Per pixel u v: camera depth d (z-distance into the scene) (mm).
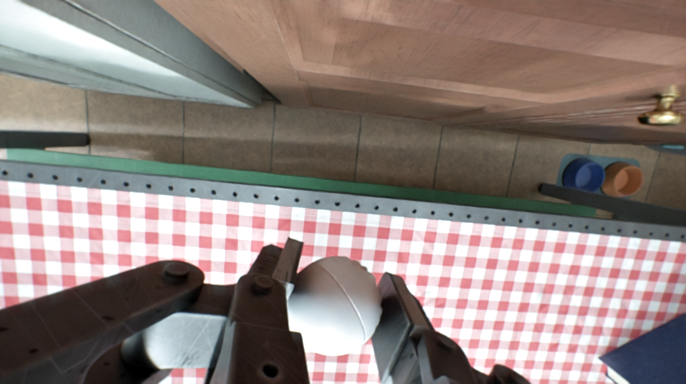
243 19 220
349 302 92
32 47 419
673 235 426
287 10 213
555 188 1163
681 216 762
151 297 54
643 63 231
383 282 116
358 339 93
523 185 1248
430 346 75
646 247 425
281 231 372
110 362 59
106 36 307
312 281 96
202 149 1102
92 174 339
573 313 436
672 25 165
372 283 101
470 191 1231
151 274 59
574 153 1241
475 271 408
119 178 342
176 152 1095
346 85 446
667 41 202
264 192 361
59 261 354
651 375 405
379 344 98
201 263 370
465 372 70
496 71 292
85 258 356
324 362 414
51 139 908
